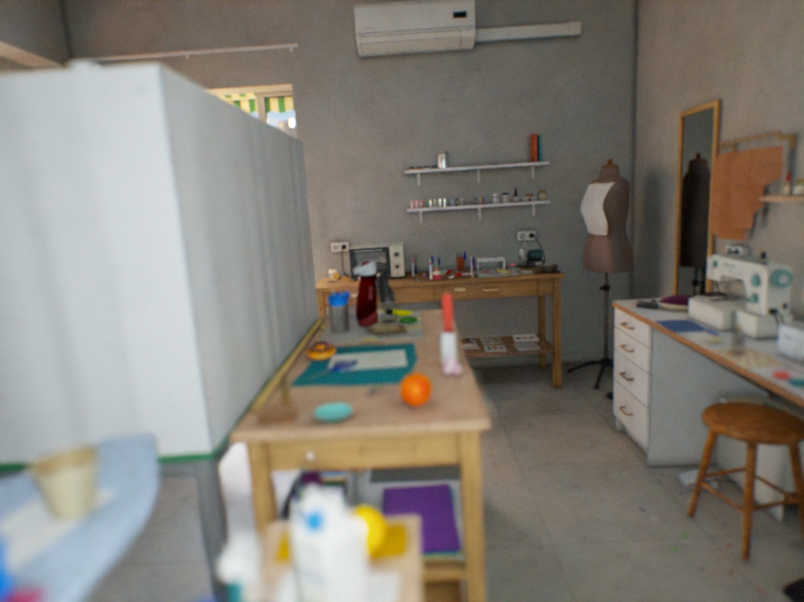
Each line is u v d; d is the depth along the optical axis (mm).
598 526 2111
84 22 3690
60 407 1186
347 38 3693
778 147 2252
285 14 3667
